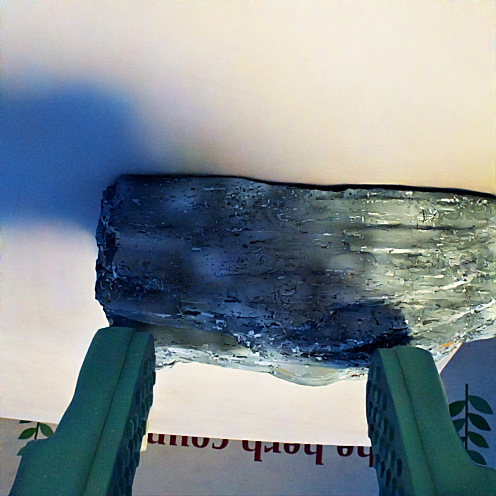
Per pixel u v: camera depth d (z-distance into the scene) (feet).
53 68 0.393
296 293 0.453
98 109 0.430
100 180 0.515
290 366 0.475
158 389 1.188
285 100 0.407
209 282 0.461
